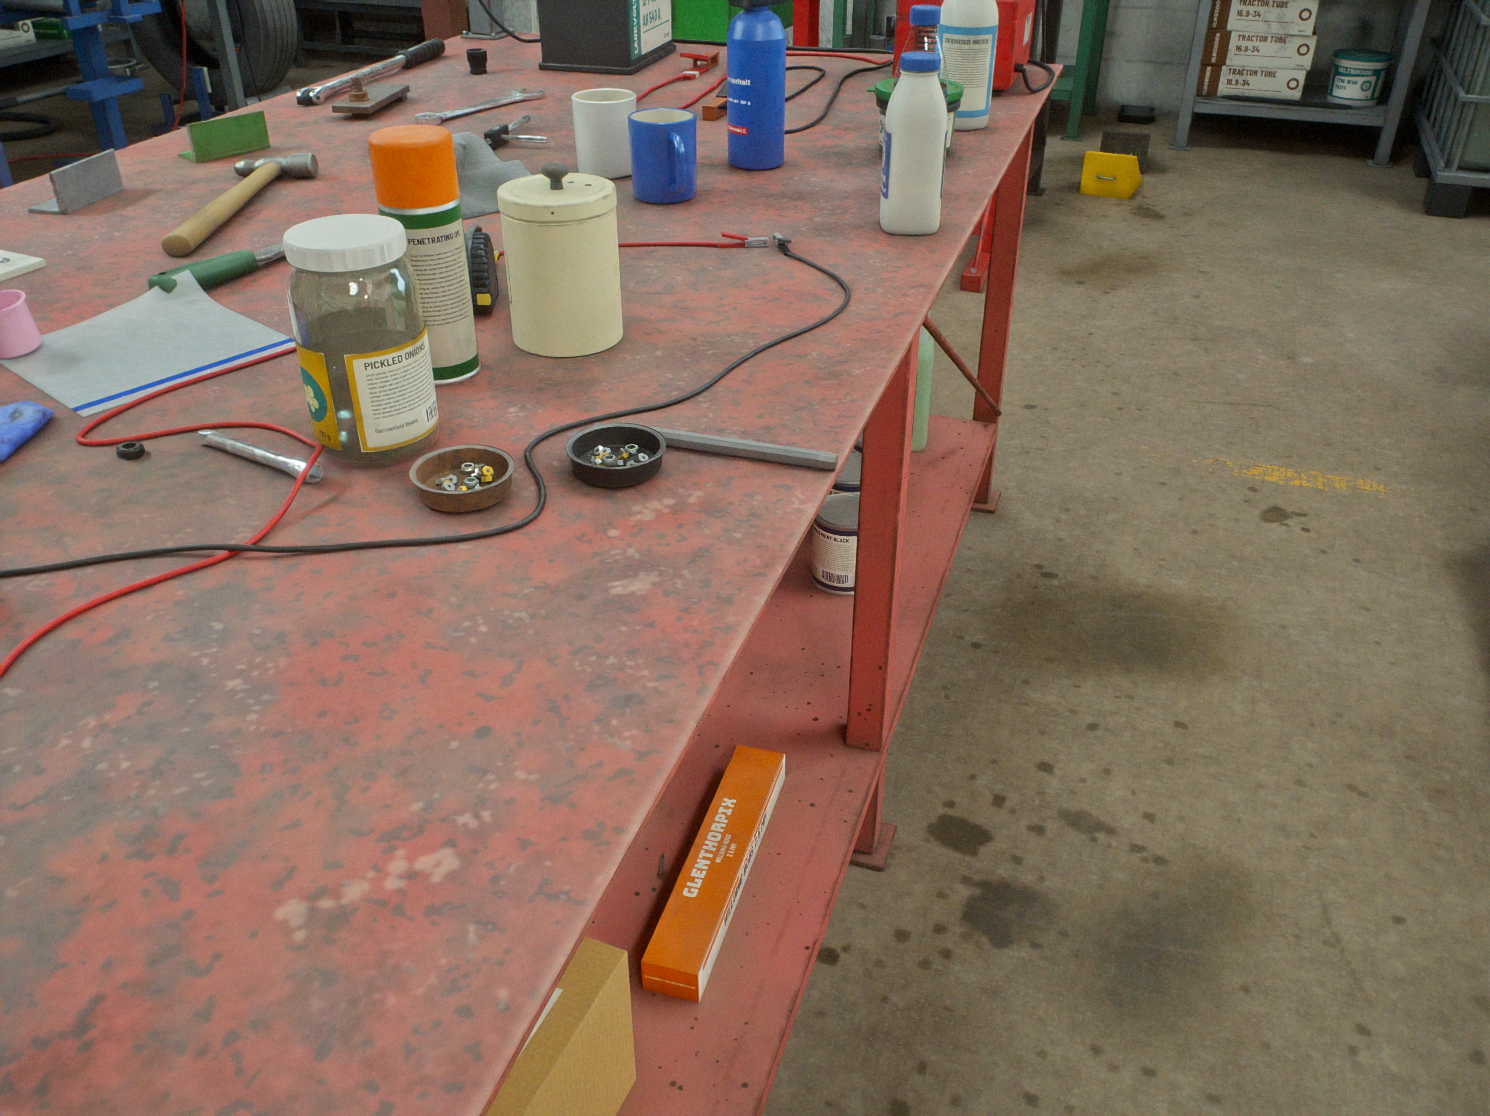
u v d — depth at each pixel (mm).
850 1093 1464
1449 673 2151
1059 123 5584
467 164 1567
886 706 1654
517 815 615
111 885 576
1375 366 3275
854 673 1624
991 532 2554
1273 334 3463
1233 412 3037
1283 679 2137
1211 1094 1463
